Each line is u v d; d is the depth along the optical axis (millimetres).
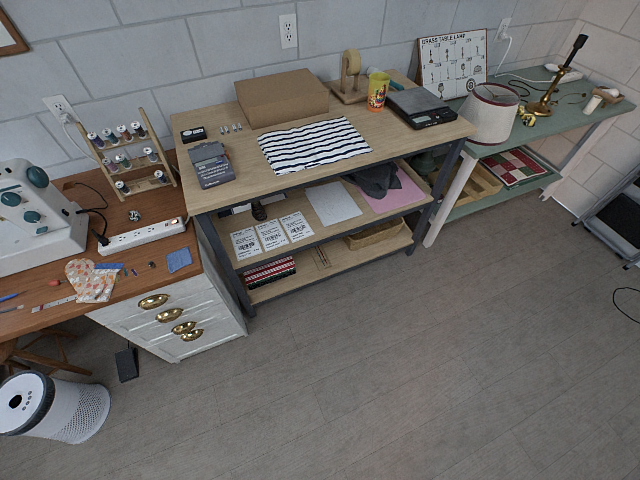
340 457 1163
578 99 1479
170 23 916
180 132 1009
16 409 939
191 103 1135
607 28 1479
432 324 1507
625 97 1510
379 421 1241
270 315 1548
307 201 1349
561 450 1156
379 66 1341
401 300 1594
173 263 867
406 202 1338
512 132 1278
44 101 925
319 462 1153
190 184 870
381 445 1187
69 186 1126
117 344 1453
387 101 1124
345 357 1410
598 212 1741
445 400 1287
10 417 923
